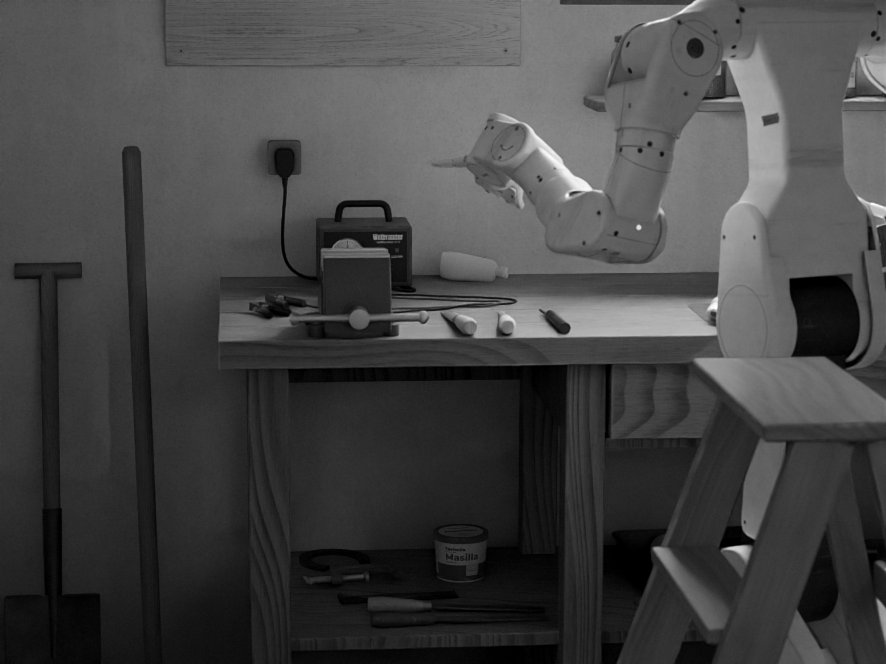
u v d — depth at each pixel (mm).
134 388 4340
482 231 4538
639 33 3290
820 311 3358
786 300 3320
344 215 4506
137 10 4400
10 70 4396
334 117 4471
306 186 4489
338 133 4477
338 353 3801
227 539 4597
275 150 4429
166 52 4401
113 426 4535
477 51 4458
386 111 4479
